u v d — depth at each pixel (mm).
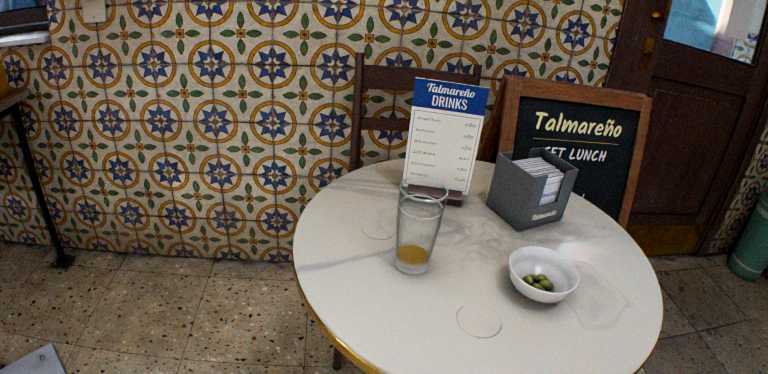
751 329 1398
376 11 1200
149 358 1152
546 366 431
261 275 1564
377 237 626
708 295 1608
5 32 1163
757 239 1619
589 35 1278
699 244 1856
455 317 494
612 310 514
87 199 1426
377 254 590
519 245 636
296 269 549
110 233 1513
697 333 1399
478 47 1280
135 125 1302
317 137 1392
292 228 1570
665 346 1346
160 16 1135
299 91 1306
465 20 1233
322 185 1487
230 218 1524
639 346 456
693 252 1881
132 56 1185
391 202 717
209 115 1316
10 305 1194
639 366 431
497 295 533
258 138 1374
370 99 1341
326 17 1197
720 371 1215
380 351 440
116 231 1511
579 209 752
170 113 1296
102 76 1202
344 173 1470
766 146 1585
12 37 1101
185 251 1586
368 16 1206
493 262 595
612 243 658
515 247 631
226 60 1231
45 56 1135
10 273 1330
